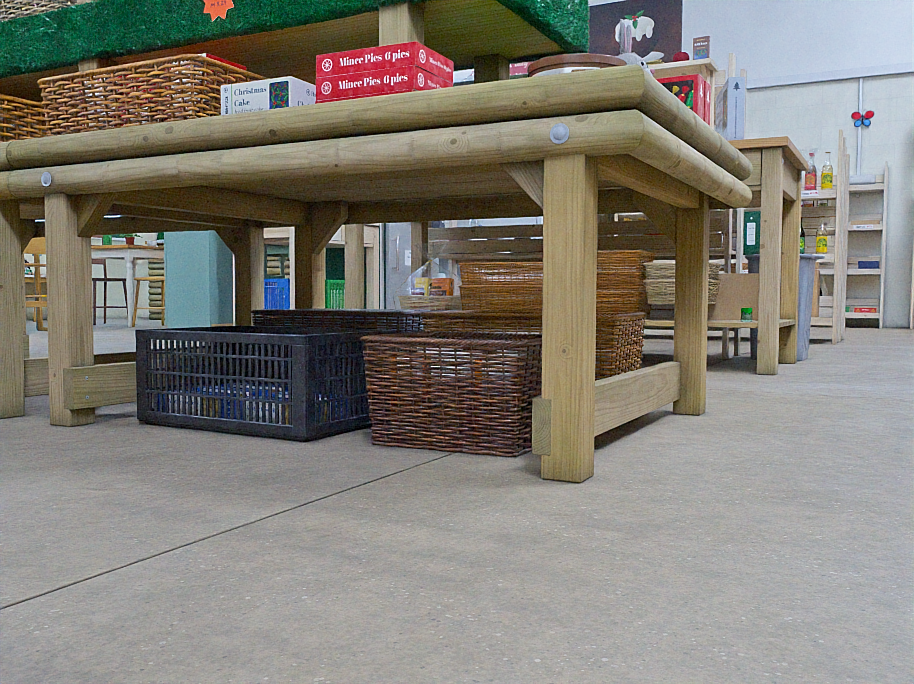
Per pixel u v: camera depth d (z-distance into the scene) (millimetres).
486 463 1540
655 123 1362
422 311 2257
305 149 1572
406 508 1212
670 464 1538
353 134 1547
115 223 3172
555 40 1985
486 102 1397
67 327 1923
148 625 780
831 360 4075
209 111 1815
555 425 1390
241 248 2827
